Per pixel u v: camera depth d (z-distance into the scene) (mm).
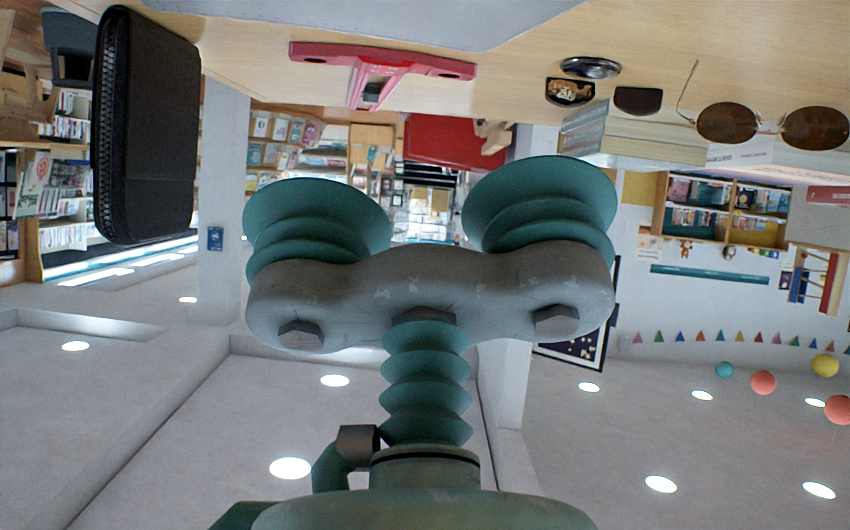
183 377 3533
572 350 3235
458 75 419
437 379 85
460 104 628
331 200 105
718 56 305
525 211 98
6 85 4698
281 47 410
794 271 3482
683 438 4486
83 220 6434
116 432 2663
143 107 335
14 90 4809
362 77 455
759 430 4730
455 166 4090
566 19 282
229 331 4652
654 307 6680
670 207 6436
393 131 8404
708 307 6649
